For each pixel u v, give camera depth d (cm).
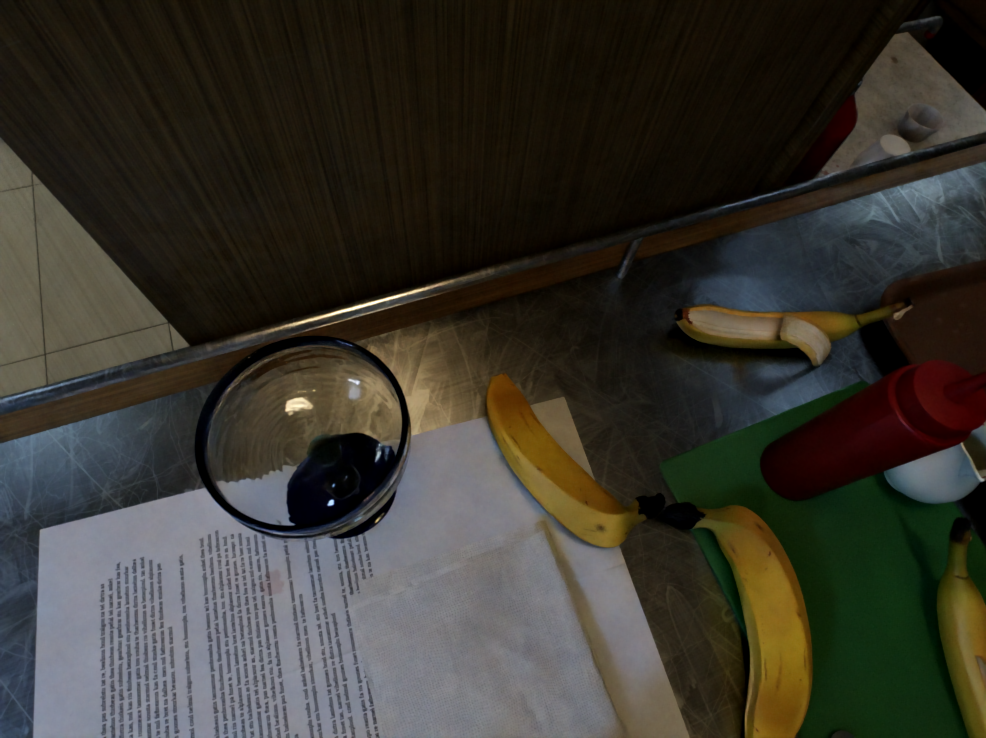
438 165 40.5
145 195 33.7
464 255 51.5
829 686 42.2
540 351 52.7
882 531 47.8
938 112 84.2
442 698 39.5
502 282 55.8
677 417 51.0
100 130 29.4
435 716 39.0
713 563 45.3
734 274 58.7
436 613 41.8
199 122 31.0
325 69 31.1
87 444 45.2
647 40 37.7
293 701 39.0
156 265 38.8
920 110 85.4
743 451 49.8
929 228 64.1
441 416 49.0
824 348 50.5
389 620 41.3
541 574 43.5
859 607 44.9
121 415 46.5
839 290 59.0
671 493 47.9
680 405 51.6
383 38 30.8
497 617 42.1
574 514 42.7
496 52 34.2
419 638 41.0
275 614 41.2
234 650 40.0
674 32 37.9
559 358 52.5
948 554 43.0
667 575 45.0
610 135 44.6
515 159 43.0
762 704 39.0
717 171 55.1
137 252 37.3
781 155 59.1
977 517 49.6
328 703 39.1
